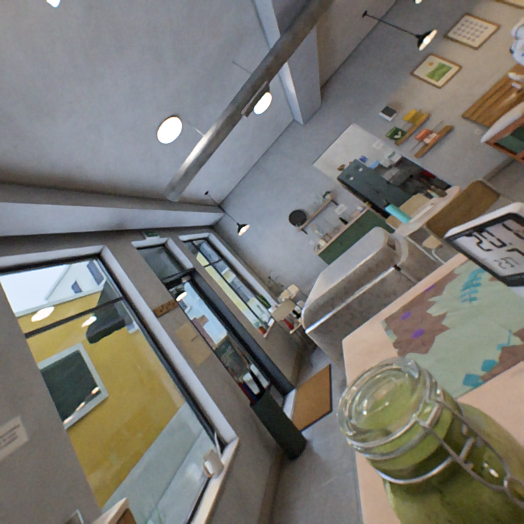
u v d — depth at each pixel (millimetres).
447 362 345
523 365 268
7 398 1483
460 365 326
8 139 1915
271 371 3466
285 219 5499
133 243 3635
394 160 6163
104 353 4963
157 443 4315
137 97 2422
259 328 4057
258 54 3172
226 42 2681
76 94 2016
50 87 1855
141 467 3916
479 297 399
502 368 281
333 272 1595
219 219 6195
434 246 2268
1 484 1230
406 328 482
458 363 330
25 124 1920
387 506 258
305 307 1403
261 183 5790
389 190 5961
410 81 4598
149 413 4626
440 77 4395
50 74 1795
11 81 1673
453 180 4254
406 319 506
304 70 3701
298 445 2230
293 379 3446
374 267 1216
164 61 2341
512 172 3610
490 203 1510
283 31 2753
